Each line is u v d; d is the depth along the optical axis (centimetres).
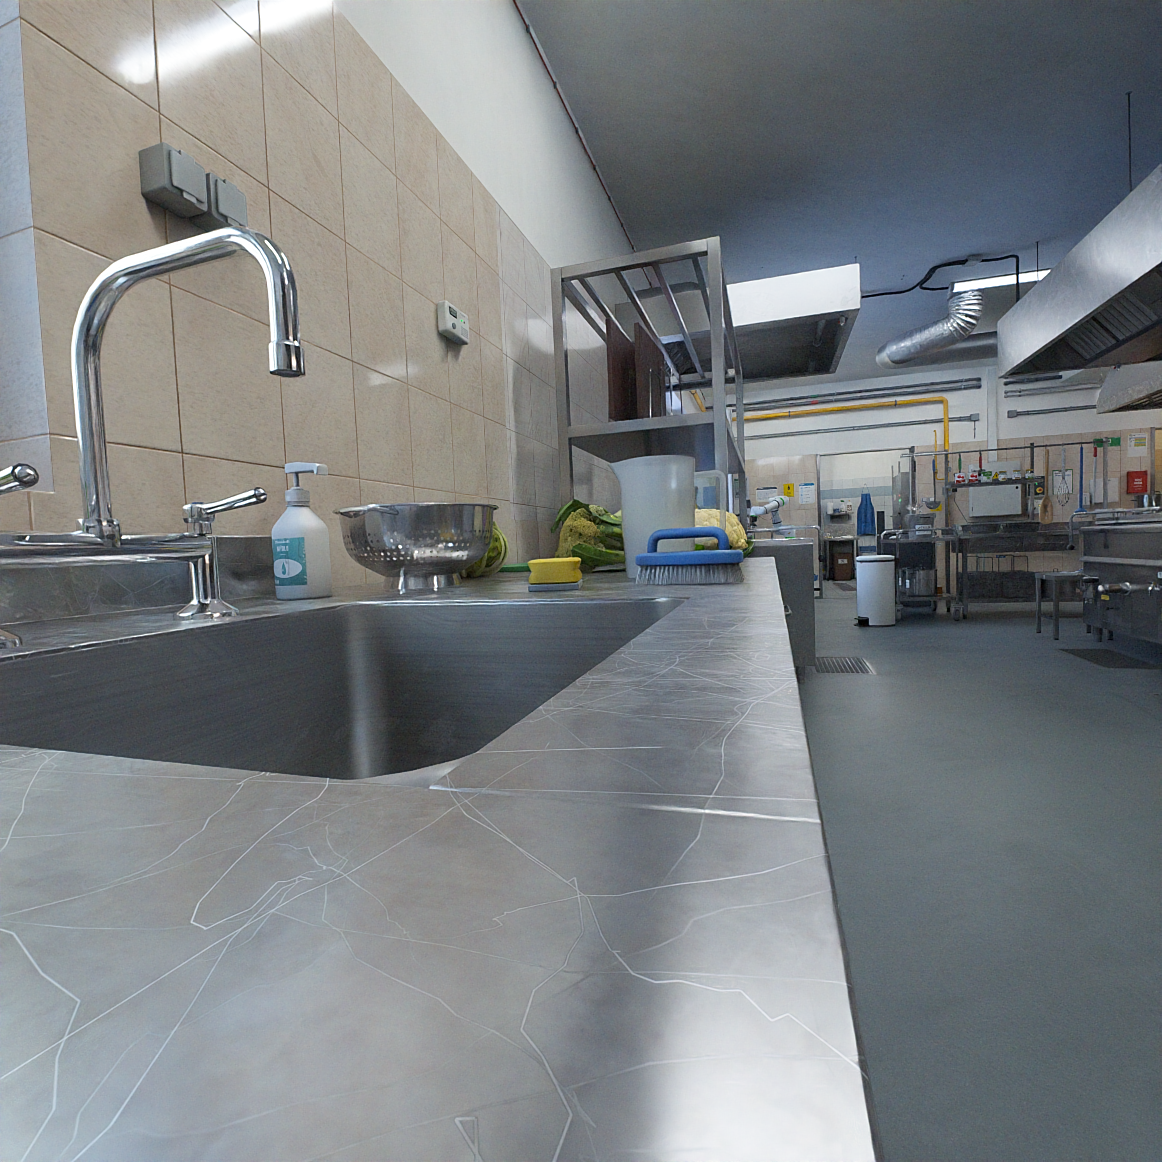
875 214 399.9
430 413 162.7
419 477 156.8
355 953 8.2
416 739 73.0
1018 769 219.1
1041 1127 86.5
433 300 165.4
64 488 77.0
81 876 10.6
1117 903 137.9
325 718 68.2
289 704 63.2
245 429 104.6
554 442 256.6
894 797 201.2
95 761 16.9
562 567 77.9
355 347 133.4
